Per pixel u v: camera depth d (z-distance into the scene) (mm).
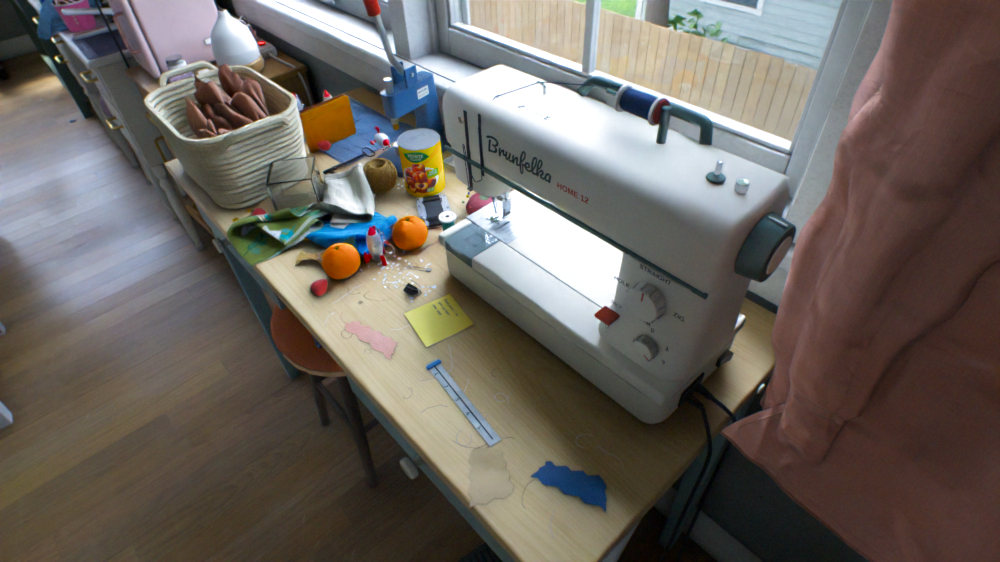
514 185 664
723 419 664
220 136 914
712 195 497
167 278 2035
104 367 1739
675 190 506
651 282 561
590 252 776
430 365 737
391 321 804
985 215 268
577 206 593
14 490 1444
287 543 1319
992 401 322
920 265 306
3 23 3727
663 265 539
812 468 452
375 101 1326
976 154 254
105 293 1992
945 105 254
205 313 1894
